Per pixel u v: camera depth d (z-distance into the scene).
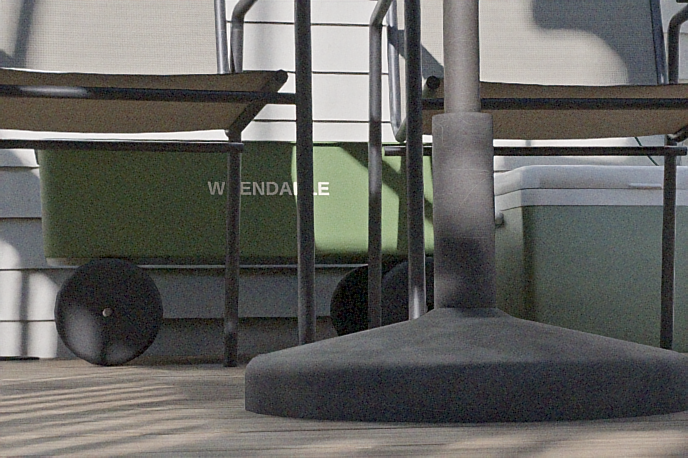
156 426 1.263
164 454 1.020
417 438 1.126
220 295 3.310
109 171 2.683
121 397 1.692
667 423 1.244
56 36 2.448
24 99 2.112
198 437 1.155
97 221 2.679
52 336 3.237
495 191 3.235
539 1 2.654
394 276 2.757
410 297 2.074
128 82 2.025
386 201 2.781
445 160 1.484
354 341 1.411
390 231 2.782
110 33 2.473
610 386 1.297
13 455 1.025
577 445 1.054
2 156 3.235
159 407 1.509
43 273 3.244
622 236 3.064
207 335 3.302
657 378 1.336
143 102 2.150
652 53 2.640
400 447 1.053
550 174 3.042
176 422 1.306
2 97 2.102
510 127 2.407
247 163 2.731
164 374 2.295
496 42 2.624
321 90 3.383
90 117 2.233
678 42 2.652
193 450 1.049
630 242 3.067
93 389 1.886
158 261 2.909
